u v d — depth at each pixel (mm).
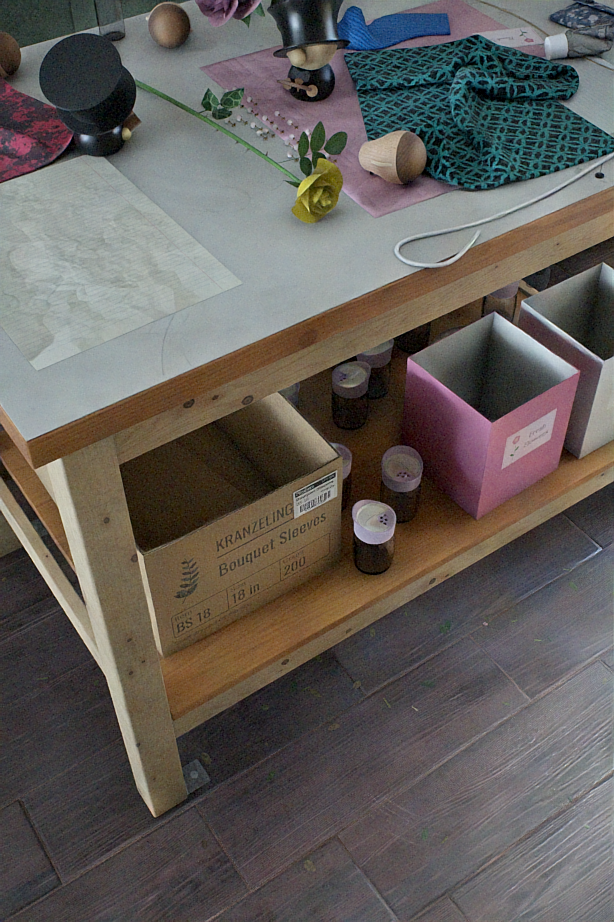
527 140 1284
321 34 1302
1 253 1138
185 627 1495
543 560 1949
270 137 1305
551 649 1813
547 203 1195
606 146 1272
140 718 1400
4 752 1689
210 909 1512
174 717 1458
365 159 1215
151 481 1732
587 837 1581
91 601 1225
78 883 1541
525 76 1374
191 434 1824
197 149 1287
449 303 1253
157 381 991
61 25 2873
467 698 1748
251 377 1129
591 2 1530
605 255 2617
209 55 1464
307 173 1159
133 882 1541
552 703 1740
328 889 1531
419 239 1148
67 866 1558
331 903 1516
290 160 1266
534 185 1222
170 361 1011
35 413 962
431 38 1493
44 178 1243
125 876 1547
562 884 1532
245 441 1761
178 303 1073
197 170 1253
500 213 1174
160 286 1093
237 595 1521
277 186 1226
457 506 1712
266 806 1620
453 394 1580
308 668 1792
